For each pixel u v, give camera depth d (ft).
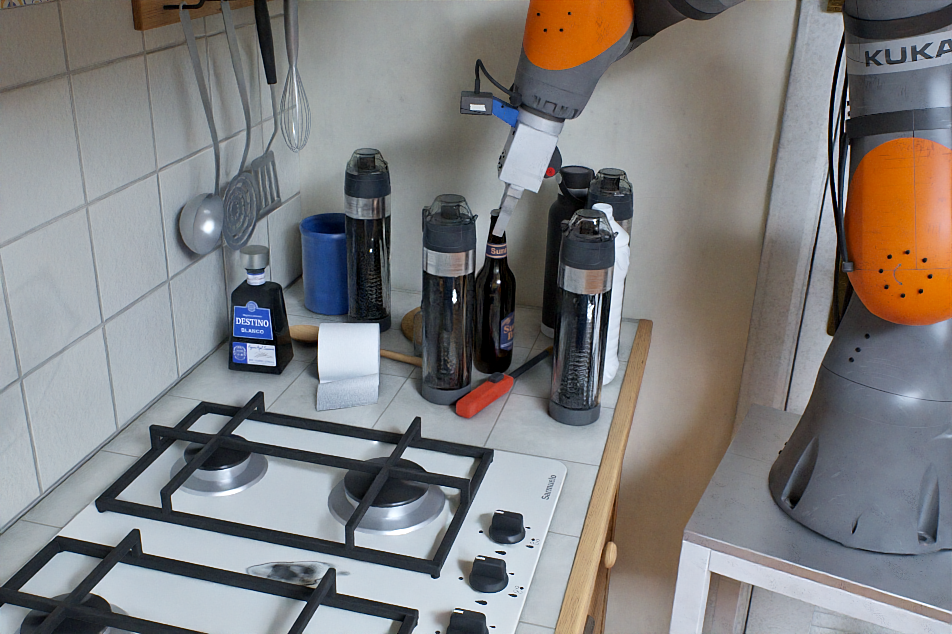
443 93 5.142
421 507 3.606
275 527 3.497
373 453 3.963
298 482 3.759
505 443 4.107
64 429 3.746
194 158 4.409
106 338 3.935
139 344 4.174
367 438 4.024
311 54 5.245
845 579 3.748
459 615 2.965
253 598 3.152
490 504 3.664
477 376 4.651
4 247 3.296
